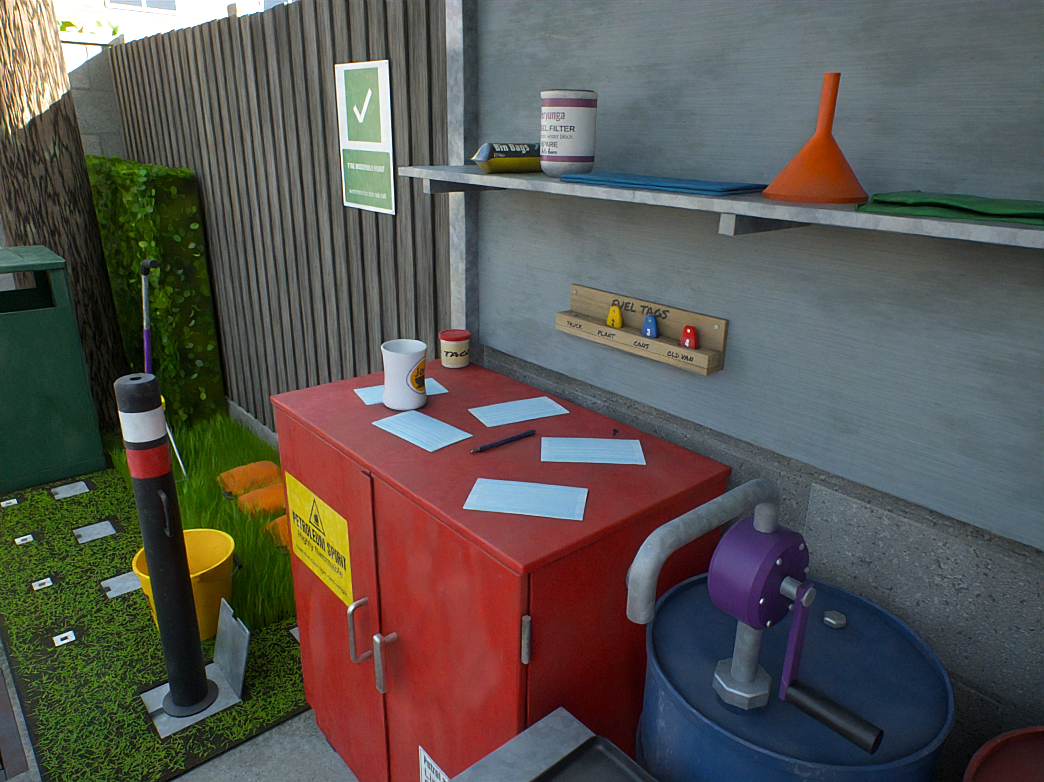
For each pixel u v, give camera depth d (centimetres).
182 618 181.6
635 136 126.7
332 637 151.7
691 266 123.6
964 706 109.9
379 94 198.8
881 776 77.5
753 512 131.4
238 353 332.7
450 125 159.3
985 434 94.5
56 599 231.8
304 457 142.3
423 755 129.1
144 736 180.8
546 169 123.1
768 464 127.1
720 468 120.7
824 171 90.1
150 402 162.7
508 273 161.0
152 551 173.6
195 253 326.5
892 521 112.0
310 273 259.0
